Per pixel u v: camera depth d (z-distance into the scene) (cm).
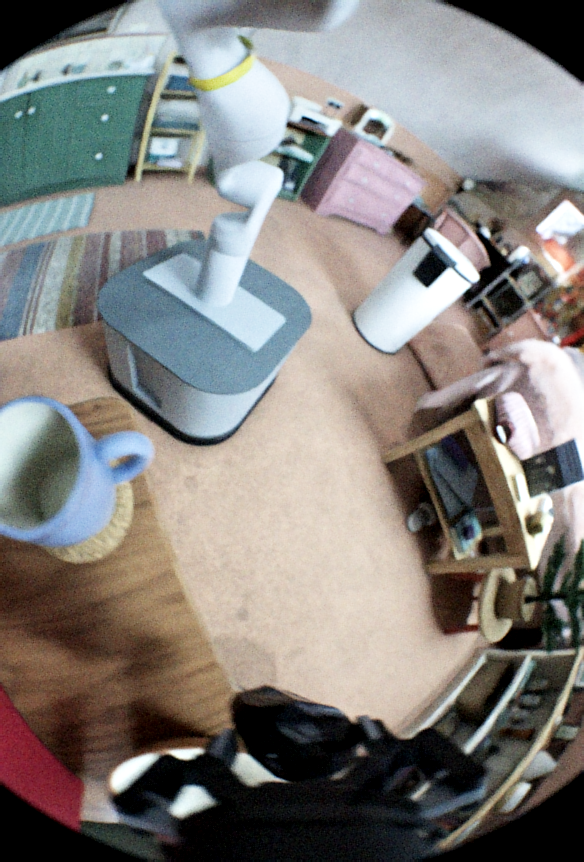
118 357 56.5
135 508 19.5
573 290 141.6
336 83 93.4
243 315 60.5
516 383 80.9
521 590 61.8
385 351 130.1
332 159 150.9
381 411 112.7
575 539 58.0
